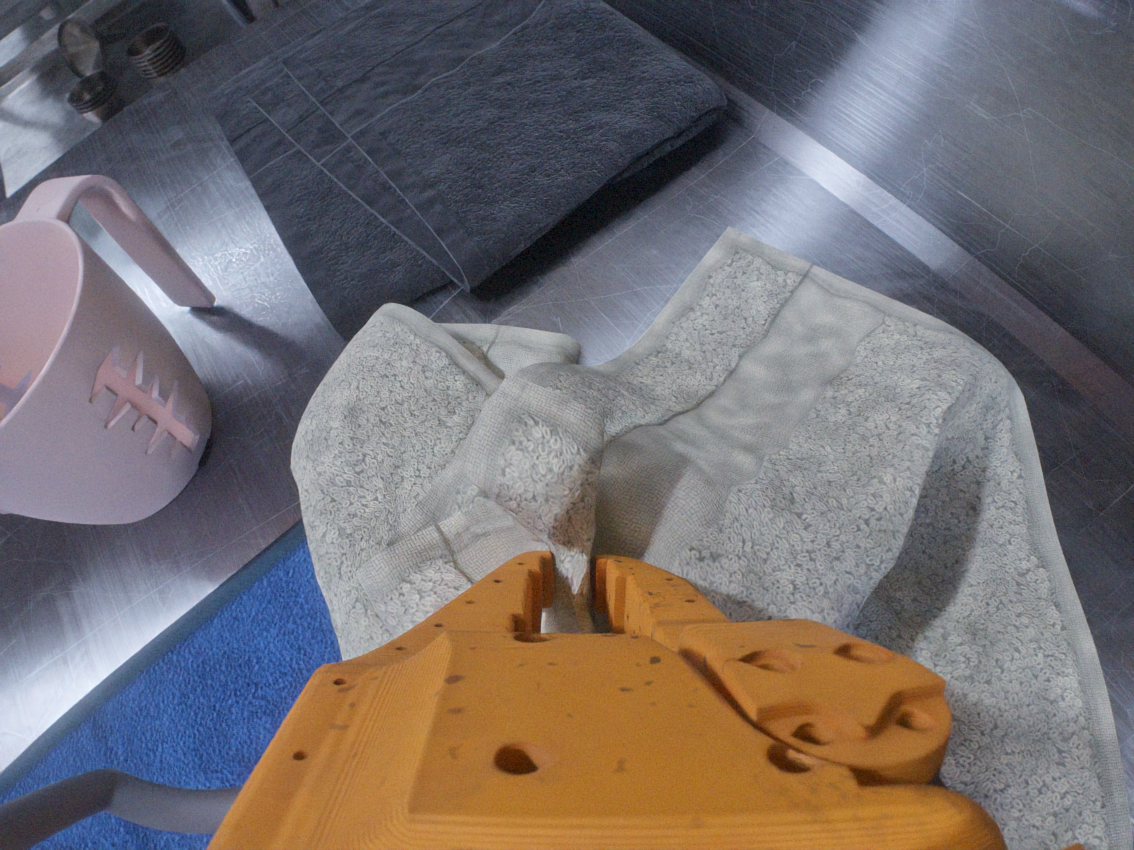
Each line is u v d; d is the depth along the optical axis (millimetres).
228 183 301
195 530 227
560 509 128
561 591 131
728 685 64
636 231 245
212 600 209
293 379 246
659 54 258
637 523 143
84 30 1045
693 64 268
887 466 160
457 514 163
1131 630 162
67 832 184
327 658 194
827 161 237
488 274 238
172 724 194
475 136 261
